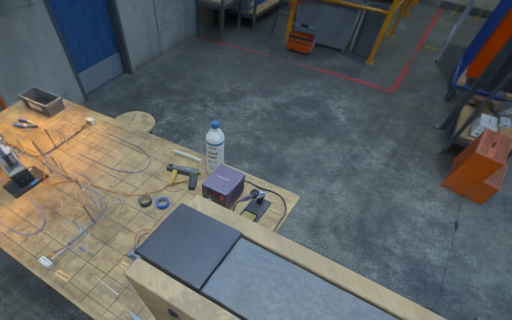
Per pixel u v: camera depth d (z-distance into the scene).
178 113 2.794
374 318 0.159
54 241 0.900
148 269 0.177
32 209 0.974
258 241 0.187
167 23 3.282
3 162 0.918
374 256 1.900
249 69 3.268
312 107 2.835
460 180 2.119
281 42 3.671
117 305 0.784
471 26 4.065
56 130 1.122
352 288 0.169
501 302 1.716
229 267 0.177
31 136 1.196
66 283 0.821
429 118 2.747
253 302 0.165
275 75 3.188
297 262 0.179
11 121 1.262
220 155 0.955
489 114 2.451
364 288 0.168
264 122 2.698
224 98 2.931
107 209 0.966
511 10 2.384
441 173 2.325
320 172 2.327
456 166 2.183
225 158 2.424
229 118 2.737
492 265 1.856
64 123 1.239
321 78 3.153
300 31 3.420
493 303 1.713
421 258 1.889
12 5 1.990
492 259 1.880
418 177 2.298
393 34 3.846
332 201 2.158
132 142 1.154
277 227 0.915
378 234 1.994
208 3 3.383
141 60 3.263
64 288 0.813
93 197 0.996
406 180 2.279
